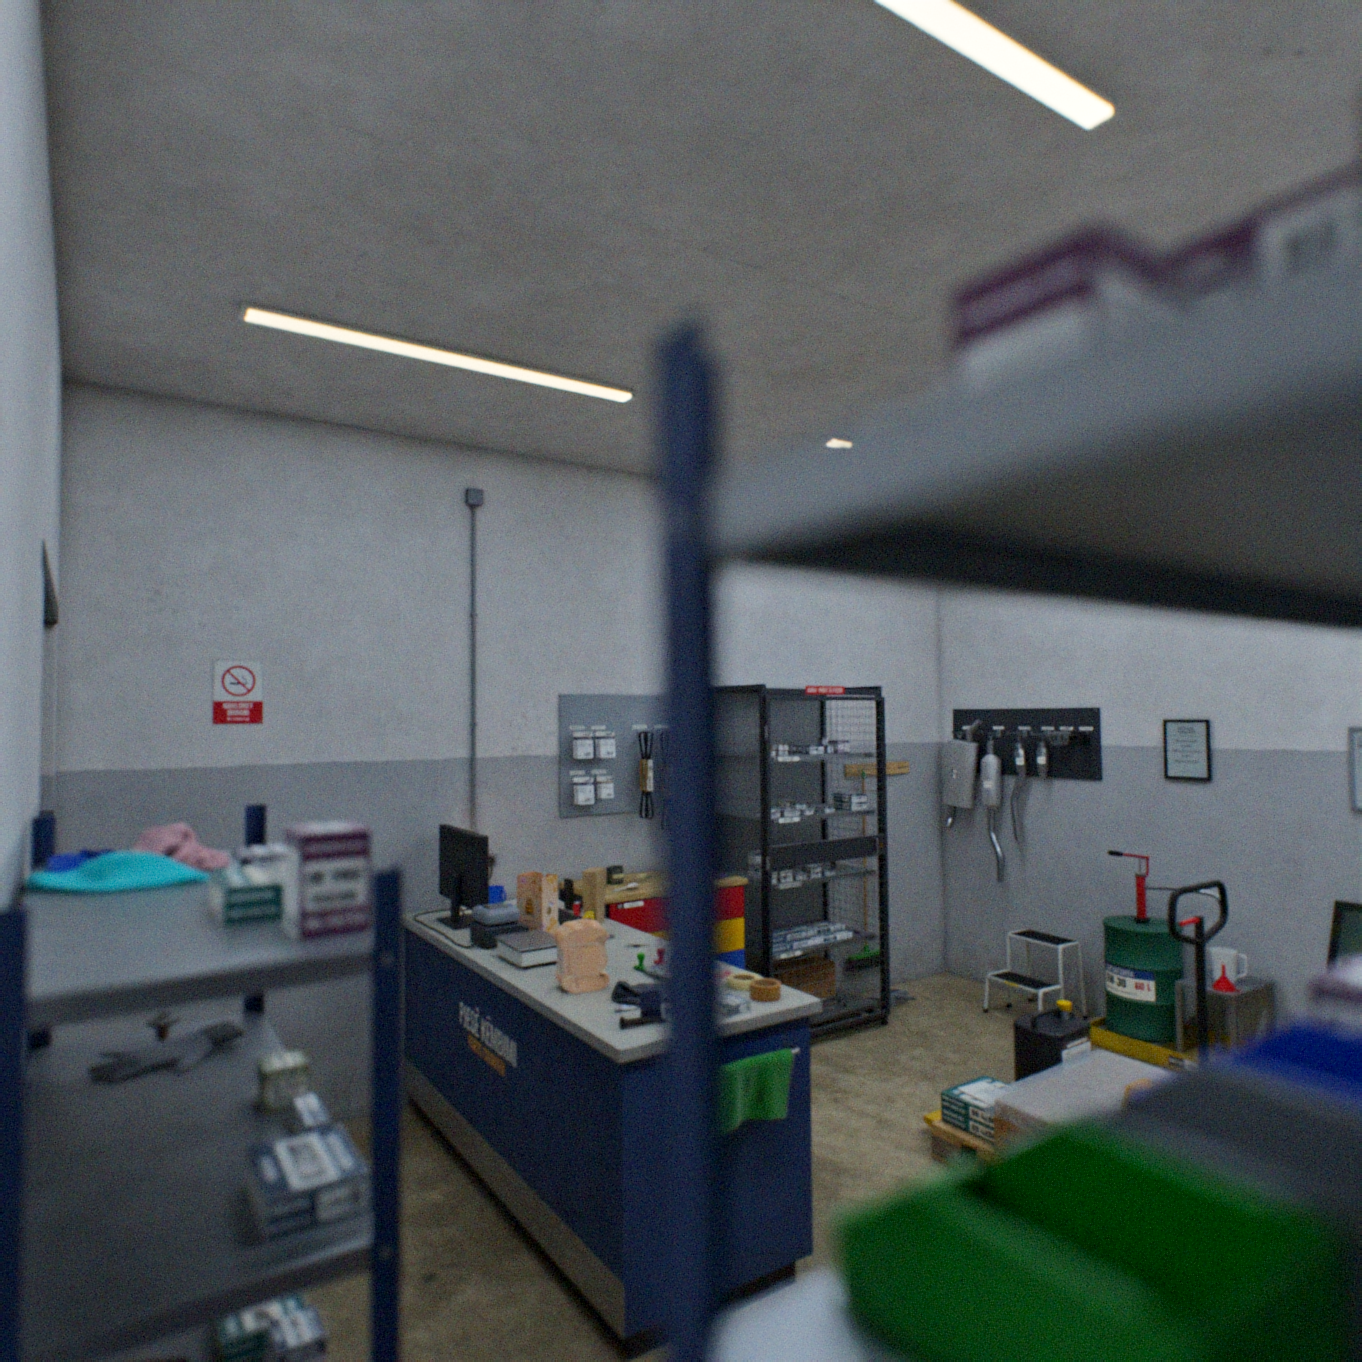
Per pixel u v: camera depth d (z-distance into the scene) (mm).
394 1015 1069
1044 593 532
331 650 4131
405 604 4328
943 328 3192
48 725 3325
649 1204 2566
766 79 1933
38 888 1446
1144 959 4767
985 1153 3476
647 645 5081
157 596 3753
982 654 6133
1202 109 2042
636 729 5004
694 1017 368
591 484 4920
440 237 2559
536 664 4697
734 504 356
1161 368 215
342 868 1118
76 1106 1421
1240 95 1996
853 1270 405
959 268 2762
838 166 2243
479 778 4501
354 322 3104
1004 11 1751
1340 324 184
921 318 3110
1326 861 4421
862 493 297
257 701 3946
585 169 2246
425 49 1838
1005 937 5946
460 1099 3600
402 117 2046
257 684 3948
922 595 6371
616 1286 2540
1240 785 4754
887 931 5280
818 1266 2976
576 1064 2769
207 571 3860
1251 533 485
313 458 4119
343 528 4181
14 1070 867
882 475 290
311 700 4074
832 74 1920
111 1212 1114
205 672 3841
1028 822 5815
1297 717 4536
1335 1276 335
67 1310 930
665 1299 383
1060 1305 319
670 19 1764
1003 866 5855
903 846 6168
